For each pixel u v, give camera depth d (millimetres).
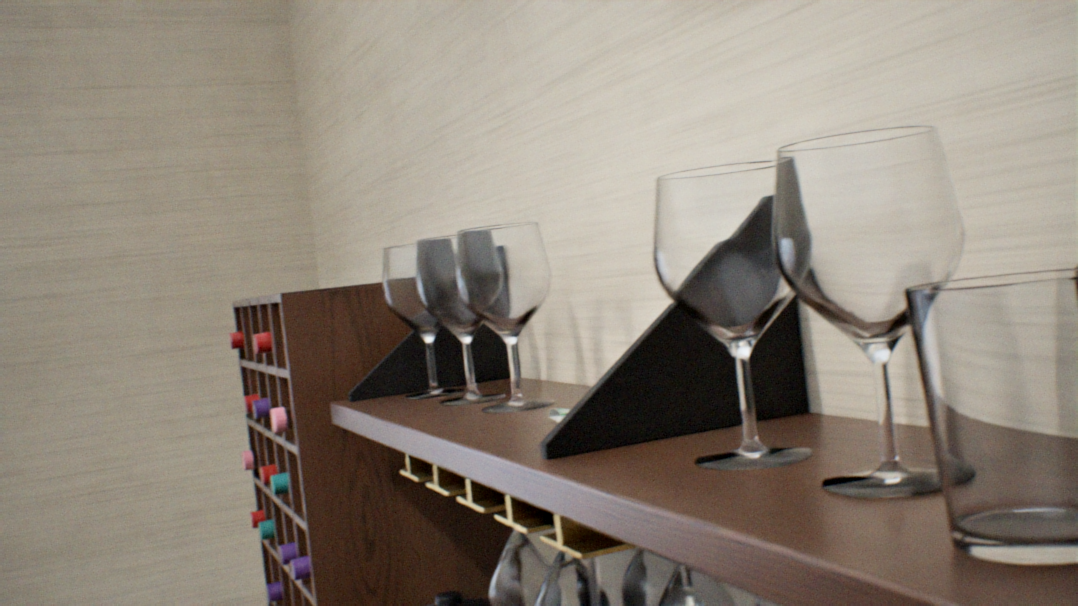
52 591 2531
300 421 1511
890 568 459
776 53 907
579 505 722
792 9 881
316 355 1522
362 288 1550
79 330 2570
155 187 2644
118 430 2596
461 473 956
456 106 1662
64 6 2578
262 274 2736
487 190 1578
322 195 2637
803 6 867
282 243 2757
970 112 719
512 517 864
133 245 2621
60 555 2540
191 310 2668
